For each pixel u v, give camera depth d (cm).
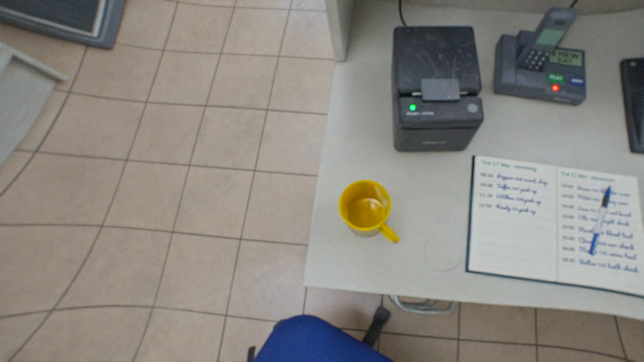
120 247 134.6
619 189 59.6
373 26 72.3
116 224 137.4
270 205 139.2
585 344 122.3
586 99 66.7
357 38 71.4
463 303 127.2
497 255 56.5
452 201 60.6
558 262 56.0
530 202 59.1
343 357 79.5
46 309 128.8
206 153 146.4
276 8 170.1
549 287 56.0
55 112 152.5
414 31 56.2
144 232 136.3
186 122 151.1
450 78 53.4
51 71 152.9
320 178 62.2
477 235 57.5
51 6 160.0
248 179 142.6
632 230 57.4
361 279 56.8
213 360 121.8
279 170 143.7
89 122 151.4
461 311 126.3
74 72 158.6
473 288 56.2
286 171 143.6
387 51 70.4
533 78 62.9
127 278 130.9
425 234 58.9
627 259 56.0
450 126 53.2
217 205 139.4
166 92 156.0
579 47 70.4
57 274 132.2
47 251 134.8
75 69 159.1
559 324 124.4
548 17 52.6
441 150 62.2
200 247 134.3
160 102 154.5
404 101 52.7
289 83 156.5
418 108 52.3
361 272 57.1
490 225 58.0
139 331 125.2
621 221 57.9
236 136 148.7
